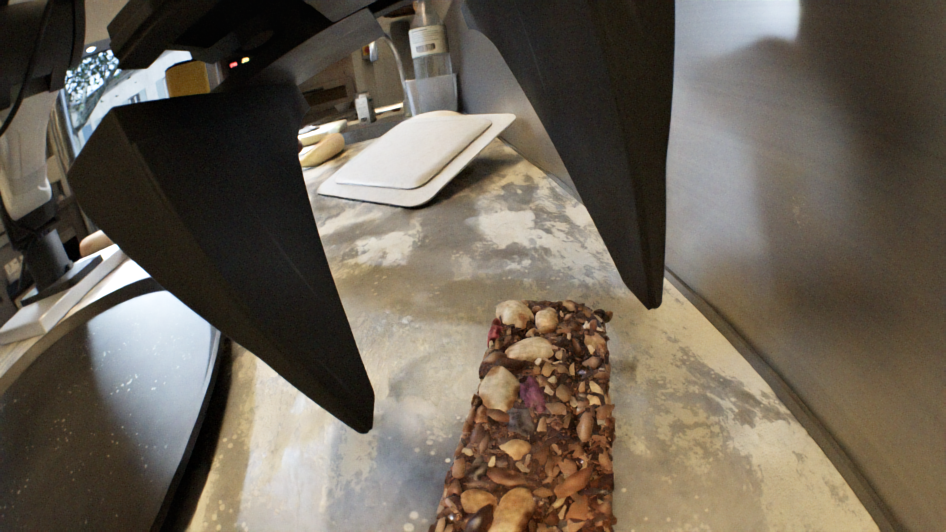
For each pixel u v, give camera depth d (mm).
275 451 89
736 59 79
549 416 78
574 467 64
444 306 153
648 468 76
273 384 117
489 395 85
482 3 81
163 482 69
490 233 210
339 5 60
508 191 274
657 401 94
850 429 52
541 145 307
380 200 283
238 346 138
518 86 334
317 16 69
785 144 71
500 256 185
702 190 116
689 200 126
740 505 58
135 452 76
